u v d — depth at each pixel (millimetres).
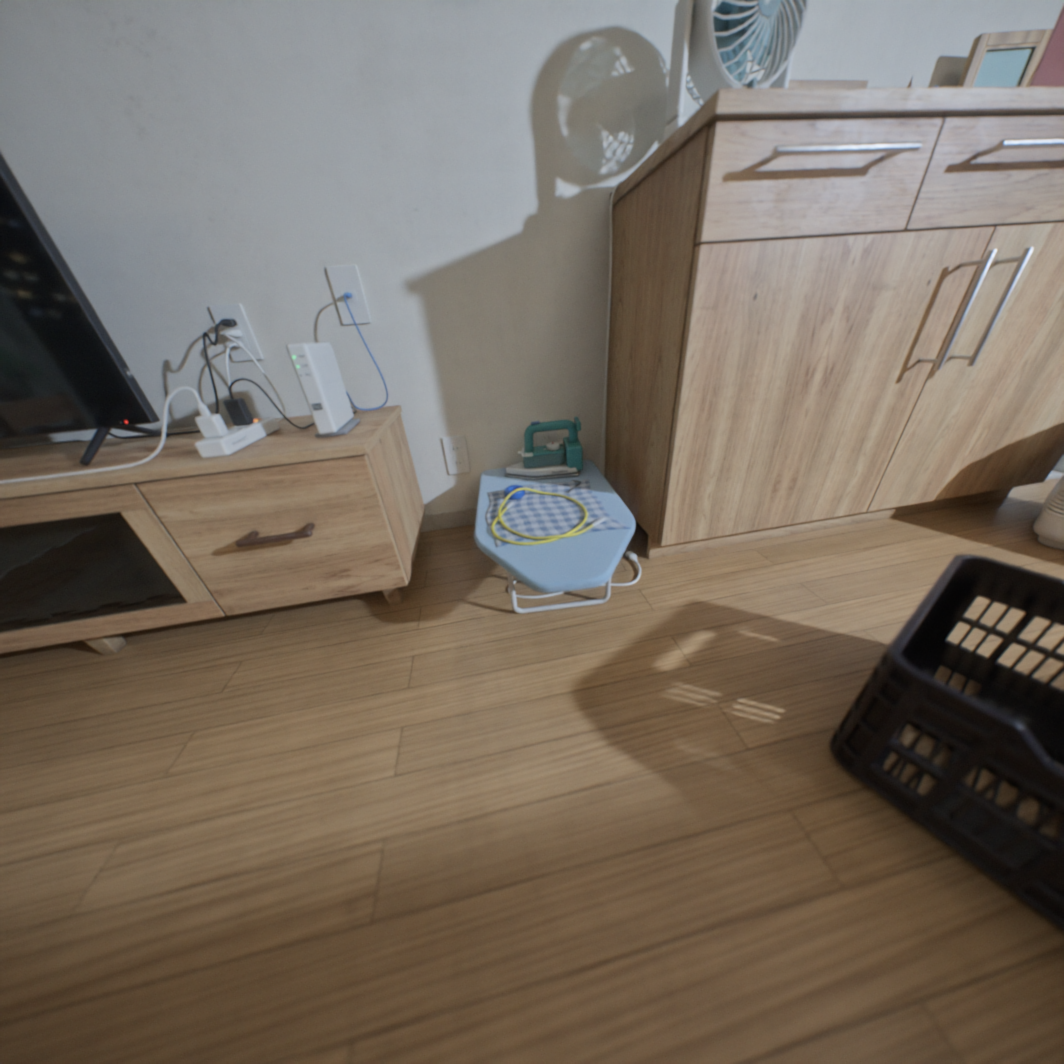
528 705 609
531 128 768
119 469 592
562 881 413
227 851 462
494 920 390
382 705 630
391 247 822
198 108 675
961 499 1055
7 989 373
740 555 935
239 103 680
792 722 551
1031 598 506
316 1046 328
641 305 790
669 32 735
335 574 733
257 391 913
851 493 898
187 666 744
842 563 876
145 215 730
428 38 683
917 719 390
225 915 409
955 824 394
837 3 758
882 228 612
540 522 769
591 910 391
